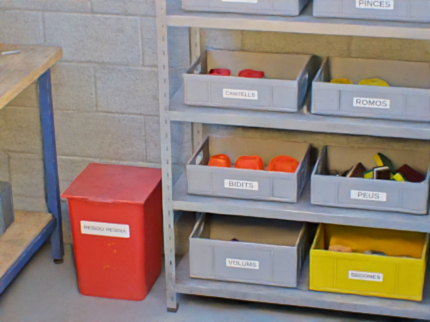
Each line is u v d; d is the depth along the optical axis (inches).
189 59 173.08
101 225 170.99
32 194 191.33
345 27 149.31
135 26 175.51
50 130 177.97
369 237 174.73
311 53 170.29
